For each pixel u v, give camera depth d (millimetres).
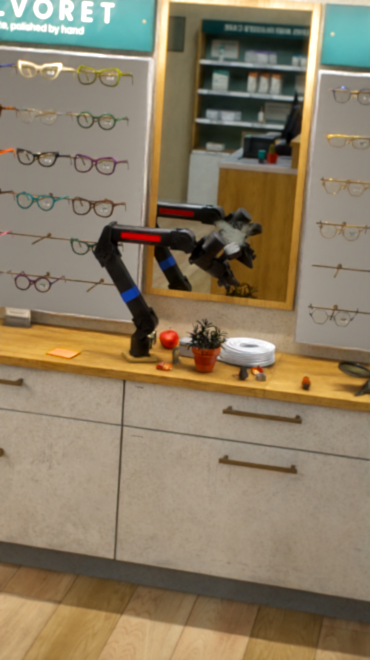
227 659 3421
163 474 3655
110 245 3587
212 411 3569
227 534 3656
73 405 3667
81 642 3459
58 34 3740
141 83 3714
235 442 3577
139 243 3587
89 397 3648
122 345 3832
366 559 3574
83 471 3714
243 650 3474
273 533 3621
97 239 3870
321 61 3582
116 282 3640
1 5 3759
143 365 3633
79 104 3774
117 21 3689
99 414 3654
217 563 3688
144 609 3671
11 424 3730
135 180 3794
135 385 3604
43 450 3727
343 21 3540
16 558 3904
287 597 3722
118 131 3767
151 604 3704
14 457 3755
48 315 4028
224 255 3600
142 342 3659
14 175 3880
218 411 3565
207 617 3648
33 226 3908
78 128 3794
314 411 3498
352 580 3601
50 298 3957
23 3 3742
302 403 3500
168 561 3724
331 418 3492
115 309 3915
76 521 3762
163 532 3703
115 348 3793
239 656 3441
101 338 3896
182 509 3670
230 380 3542
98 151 3798
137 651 3431
